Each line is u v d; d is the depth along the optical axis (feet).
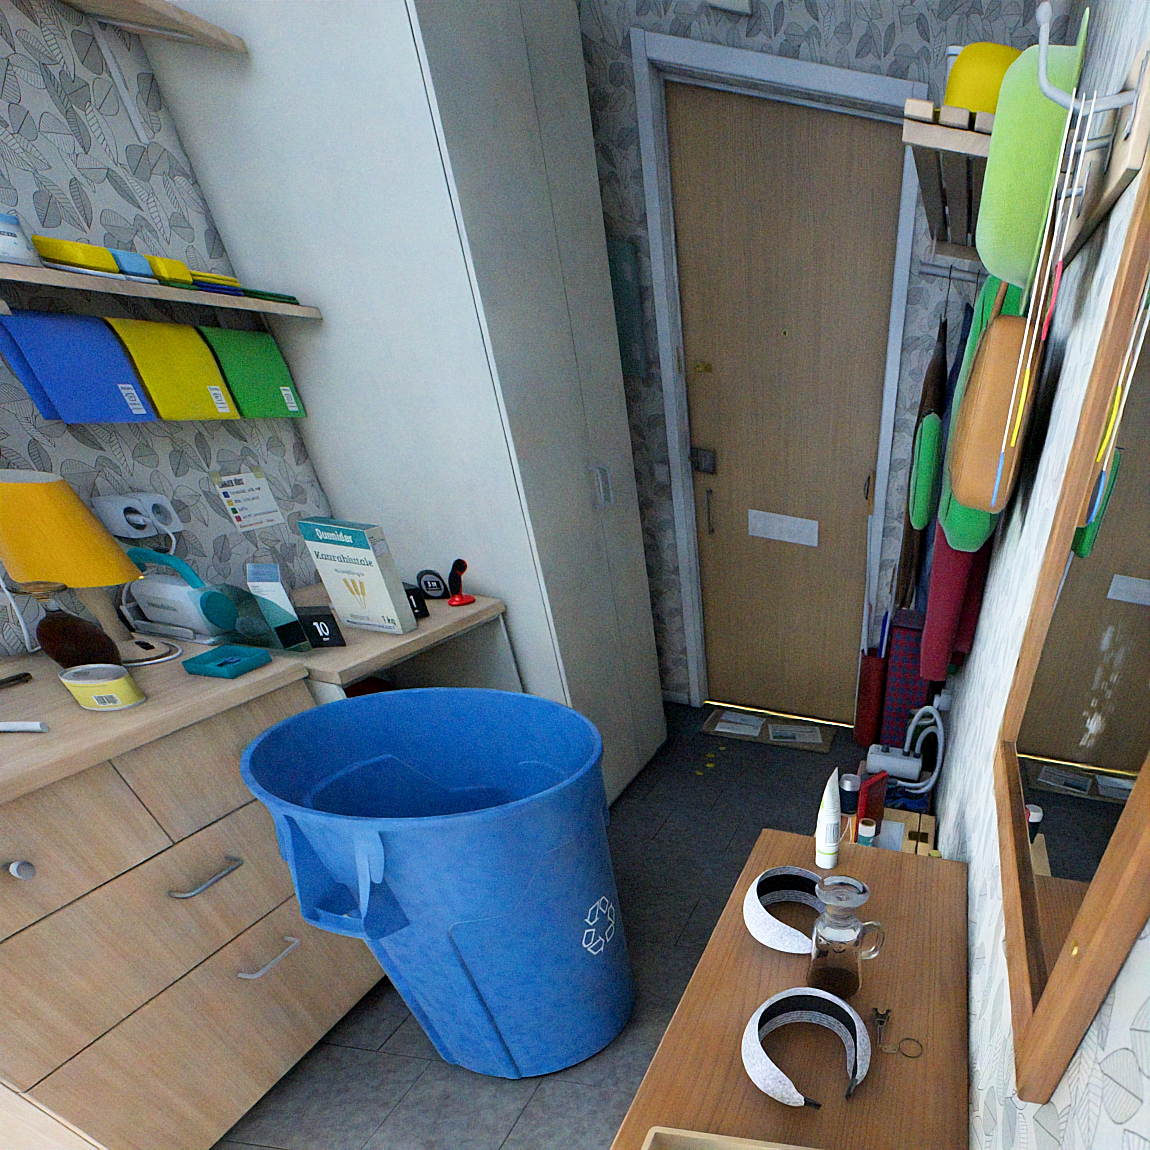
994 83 3.597
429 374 5.057
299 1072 5.094
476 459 5.416
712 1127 2.061
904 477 8.827
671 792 9.067
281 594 4.709
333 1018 5.195
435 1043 5.031
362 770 4.536
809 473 9.160
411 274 4.672
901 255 7.360
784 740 10.662
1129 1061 0.974
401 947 4.201
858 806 5.621
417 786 4.903
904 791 7.149
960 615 5.569
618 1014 5.623
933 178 4.488
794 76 6.572
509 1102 5.145
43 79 3.675
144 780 3.646
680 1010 2.406
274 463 5.251
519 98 4.796
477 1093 5.167
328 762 4.343
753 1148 1.880
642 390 8.460
